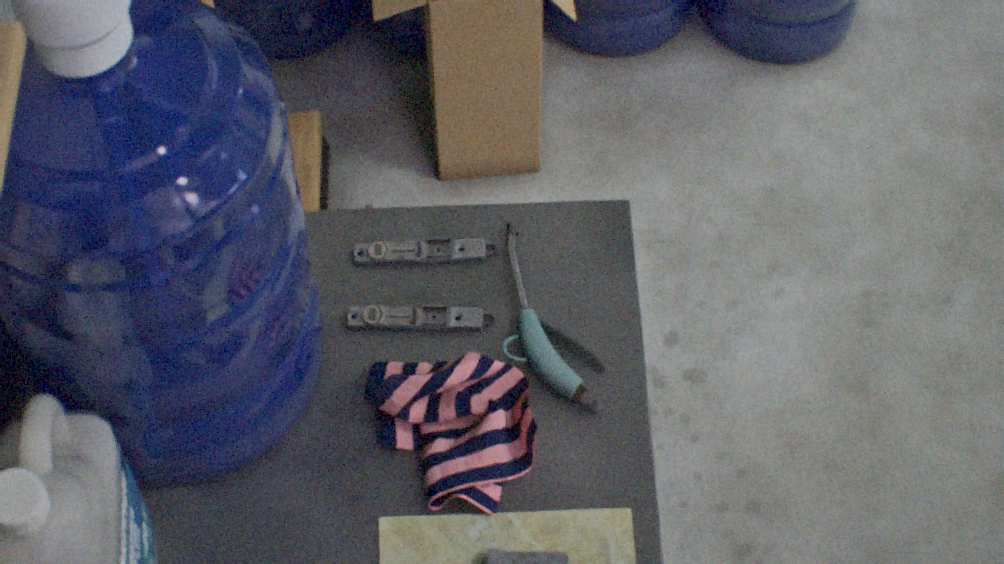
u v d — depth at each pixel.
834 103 2.812
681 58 2.866
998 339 2.558
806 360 2.542
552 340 1.582
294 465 1.514
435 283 1.618
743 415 2.493
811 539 2.382
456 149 2.664
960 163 2.743
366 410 1.544
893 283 2.616
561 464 1.513
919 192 2.711
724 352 2.551
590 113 2.802
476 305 1.604
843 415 2.490
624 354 1.574
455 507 1.490
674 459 2.455
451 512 1.488
